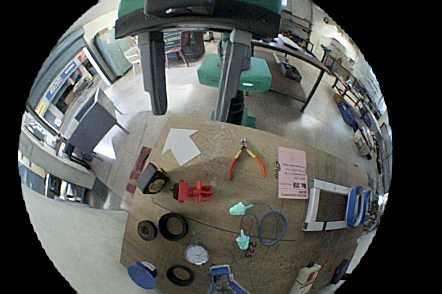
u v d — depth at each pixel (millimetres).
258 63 465
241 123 961
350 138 914
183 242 244
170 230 260
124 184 1181
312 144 1040
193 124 374
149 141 1354
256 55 1624
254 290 150
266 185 272
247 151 309
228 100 88
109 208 1082
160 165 335
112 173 1268
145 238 239
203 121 373
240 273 188
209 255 223
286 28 1456
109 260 201
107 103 1104
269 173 282
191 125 374
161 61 72
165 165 332
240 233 237
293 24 1124
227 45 54
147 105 1654
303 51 631
